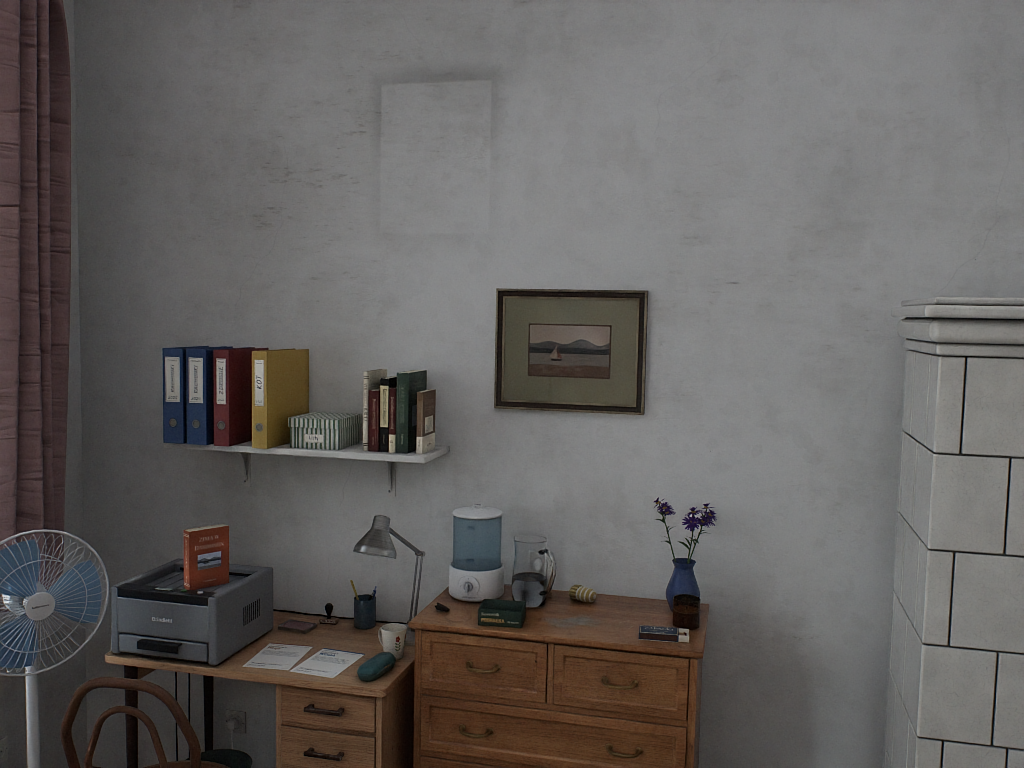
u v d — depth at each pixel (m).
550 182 3.038
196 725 3.520
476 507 2.994
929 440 2.305
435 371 3.183
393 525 3.264
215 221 3.342
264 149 3.275
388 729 2.781
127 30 3.369
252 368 3.028
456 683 2.754
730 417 2.956
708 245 2.932
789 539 2.940
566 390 3.058
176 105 3.345
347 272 3.234
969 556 2.247
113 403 3.502
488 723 2.743
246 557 3.414
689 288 2.956
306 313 3.283
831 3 2.792
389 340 3.215
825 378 2.877
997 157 2.715
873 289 2.824
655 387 3.006
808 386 2.891
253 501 3.390
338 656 2.933
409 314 3.190
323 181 3.230
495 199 3.087
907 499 2.568
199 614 2.816
